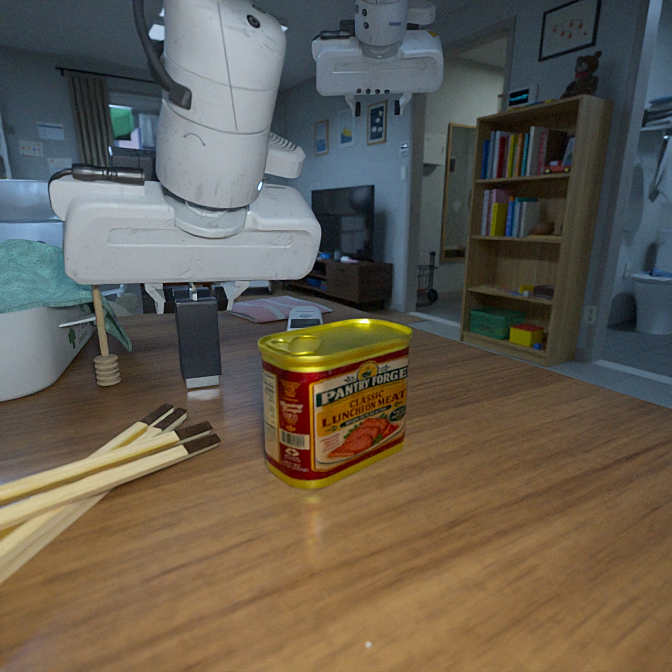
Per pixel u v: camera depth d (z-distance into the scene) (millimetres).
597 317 2741
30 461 294
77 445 315
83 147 4542
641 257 3816
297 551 216
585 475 279
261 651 166
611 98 2507
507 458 299
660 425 346
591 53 2561
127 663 162
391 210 4193
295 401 248
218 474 280
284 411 254
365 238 4236
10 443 317
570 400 392
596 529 231
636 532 229
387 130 4083
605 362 2826
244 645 169
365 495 259
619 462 294
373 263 4247
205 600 188
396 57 671
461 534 228
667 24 3231
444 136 4325
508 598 190
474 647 168
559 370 2679
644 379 2535
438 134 4388
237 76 253
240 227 346
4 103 4159
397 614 182
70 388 417
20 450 308
